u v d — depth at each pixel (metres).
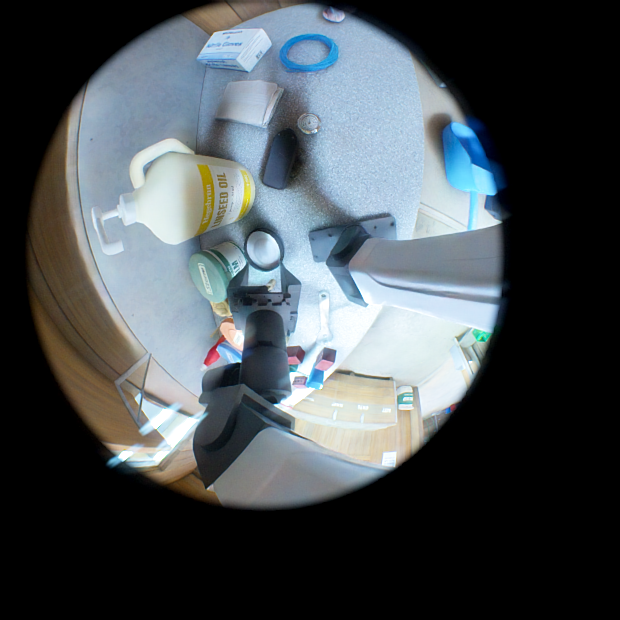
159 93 0.160
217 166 0.213
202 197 0.187
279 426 0.061
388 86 0.092
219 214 0.241
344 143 0.202
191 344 0.509
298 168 0.264
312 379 0.366
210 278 0.325
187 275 0.455
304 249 0.324
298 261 0.342
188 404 0.485
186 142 0.310
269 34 0.108
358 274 0.128
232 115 0.246
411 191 0.166
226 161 0.253
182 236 0.196
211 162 0.206
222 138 0.307
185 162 0.158
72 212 0.096
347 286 0.166
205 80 0.238
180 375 0.443
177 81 0.176
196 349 0.543
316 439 0.944
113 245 0.066
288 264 0.357
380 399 0.947
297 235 0.320
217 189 0.210
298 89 0.184
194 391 0.535
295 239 0.326
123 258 0.234
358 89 0.131
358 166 0.208
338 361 0.400
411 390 0.942
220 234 0.426
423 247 0.066
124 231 0.227
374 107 0.136
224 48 0.126
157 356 0.339
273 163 0.259
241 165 0.293
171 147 0.153
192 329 0.510
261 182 0.312
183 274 0.437
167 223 0.170
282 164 0.253
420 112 0.081
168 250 0.366
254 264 0.360
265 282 0.412
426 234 0.669
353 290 0.161
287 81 0.182
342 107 0.168
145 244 0.290
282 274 0.241
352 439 0.776
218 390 0.086
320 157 0.236
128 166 0.190
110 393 0.109
